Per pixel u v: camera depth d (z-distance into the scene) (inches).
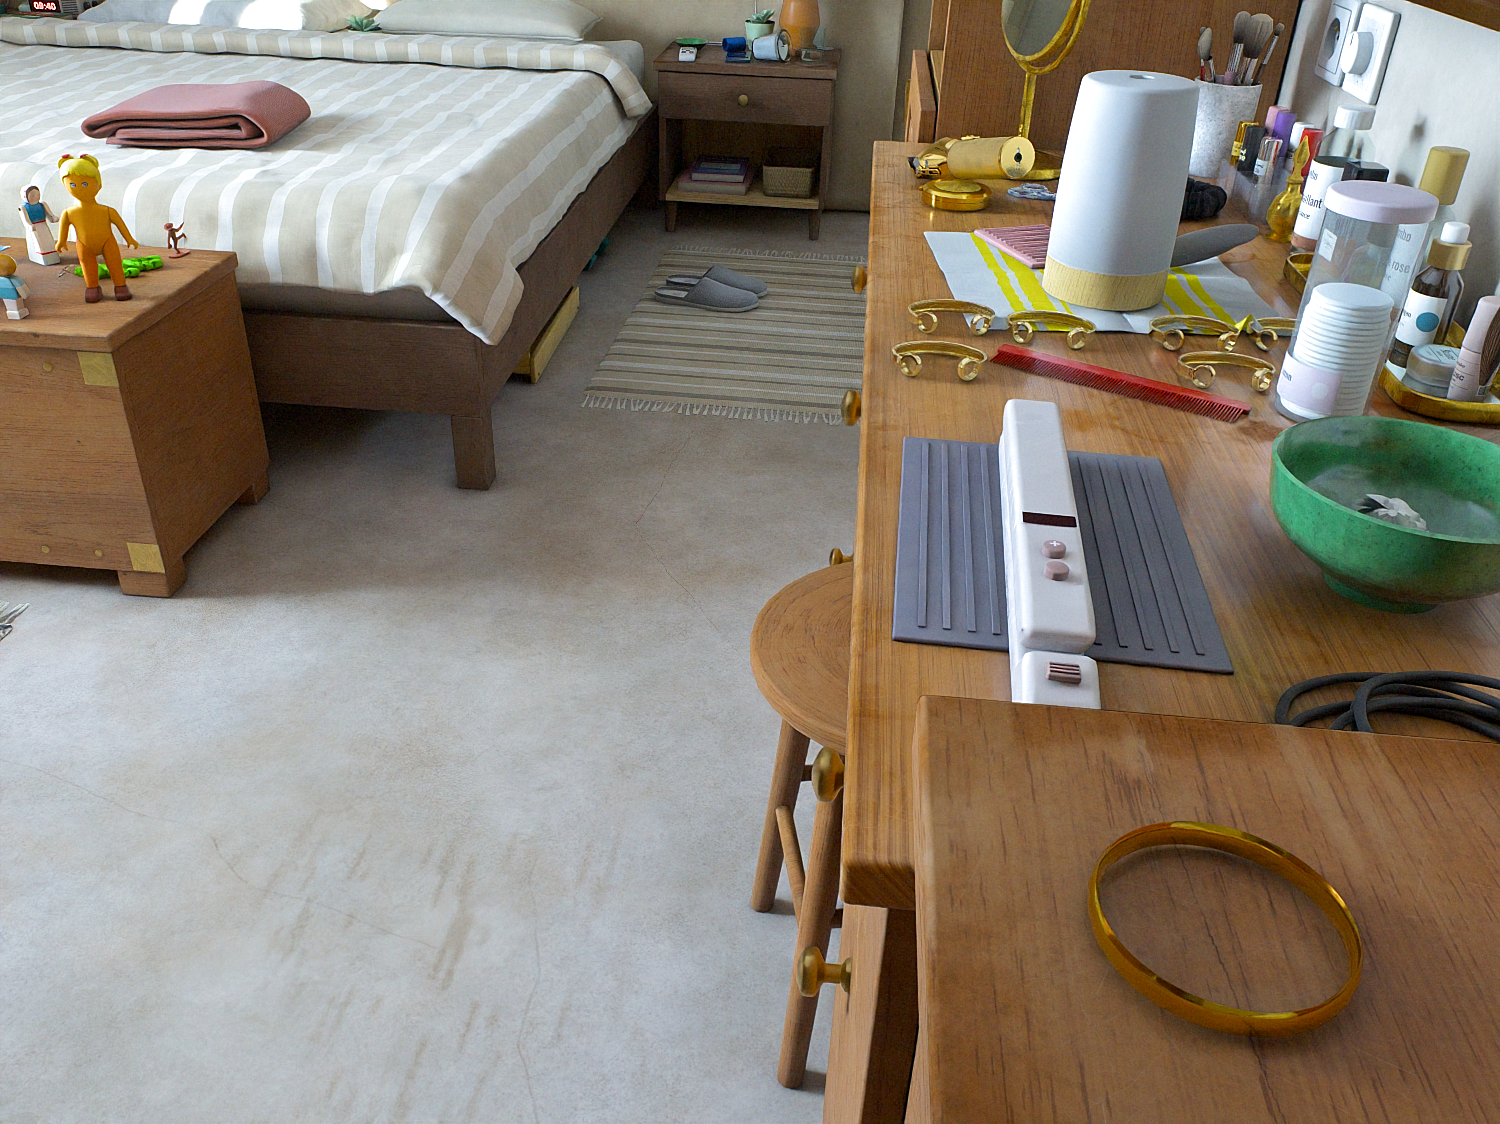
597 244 123.51
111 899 56.51
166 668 71.63
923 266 43.48
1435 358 34.84
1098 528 27.18
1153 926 12.86
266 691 70.08
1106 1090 11.16
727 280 129.30
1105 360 36.29
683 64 138.26
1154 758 15.19
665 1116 47.97
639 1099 48.57
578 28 136.37
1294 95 56.23
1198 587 25.27
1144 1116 10.95
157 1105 47.68
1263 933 12.82
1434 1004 12.11
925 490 28.47
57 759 64.58
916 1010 20.45
